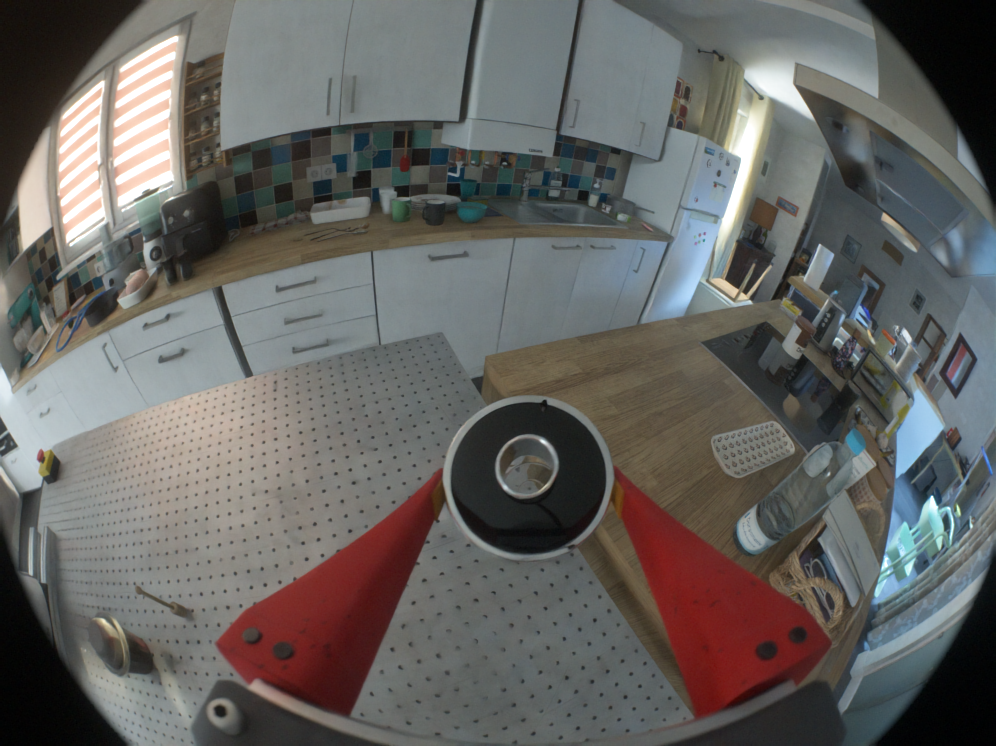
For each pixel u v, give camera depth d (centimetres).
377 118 97.2
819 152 195.2
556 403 13.0
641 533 8.7
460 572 39.7
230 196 107.1
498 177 171.5
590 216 187.3
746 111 189.7
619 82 119.7
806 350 102.6
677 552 6.8
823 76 17.7
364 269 116.9
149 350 81.6
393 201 120.3
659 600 6.6
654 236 172.1
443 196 151.8
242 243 106.2
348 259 111.0
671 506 47.7
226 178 100.0
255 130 75.2
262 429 50.2
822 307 100.9
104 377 69.2
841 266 404.6
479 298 152.2
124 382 78.4
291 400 56.1
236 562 32.6
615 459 53.8
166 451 40.8
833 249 410.5
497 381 66.5
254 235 112.8
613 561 43.6
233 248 102.4
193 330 91.2
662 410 64.0
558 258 156.6
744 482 52.0
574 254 159.2
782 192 270.6
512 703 27.6
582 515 11.3
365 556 7.2
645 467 53.1
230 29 35.1
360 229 117.9
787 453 56.9
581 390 65.2
